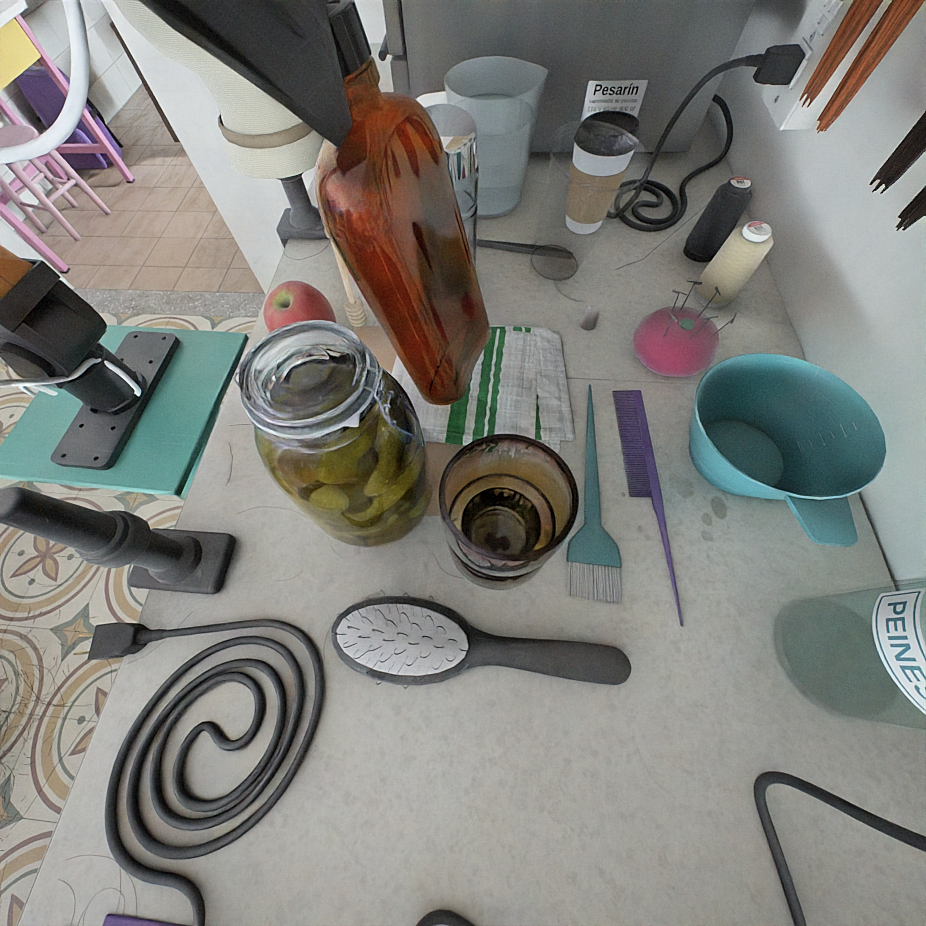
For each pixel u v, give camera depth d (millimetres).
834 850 239
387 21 449
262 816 253
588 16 432
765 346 407
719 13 423
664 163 554
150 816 259
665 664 285
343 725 277
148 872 243
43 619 1096
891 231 325
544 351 410
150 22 314
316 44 150
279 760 265
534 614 304
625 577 313
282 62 152
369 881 241
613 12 428
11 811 911
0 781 935
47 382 375
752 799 251
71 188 2032
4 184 1685
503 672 287
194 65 343
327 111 168
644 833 246
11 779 937
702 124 593
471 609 307
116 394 448
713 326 378
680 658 287
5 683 1029
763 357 324
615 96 491
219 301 1621
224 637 306
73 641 1067
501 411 374
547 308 442
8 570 1161
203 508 354
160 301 1636
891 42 286
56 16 2011
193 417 468
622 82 479
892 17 277
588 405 379
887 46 288
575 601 306
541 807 253
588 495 337
